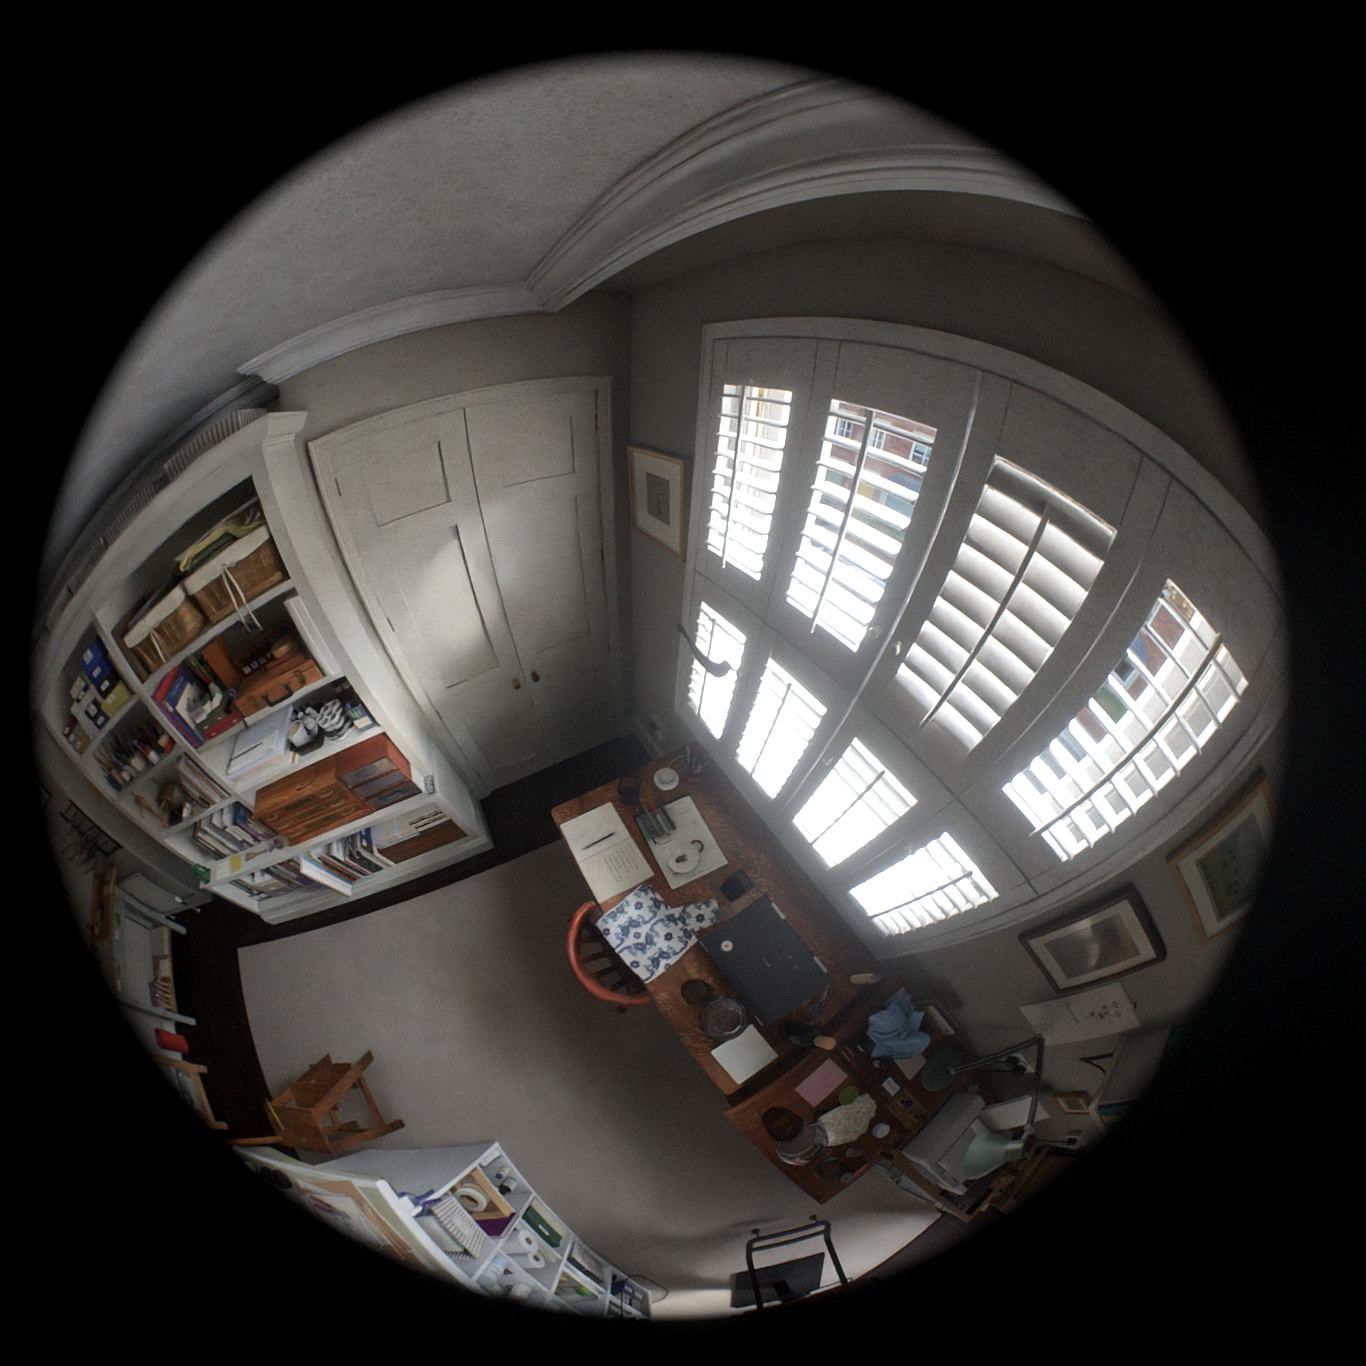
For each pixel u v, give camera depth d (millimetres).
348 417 584
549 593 1447
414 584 1082
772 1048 676
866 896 845
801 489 628
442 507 967
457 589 1200
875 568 561
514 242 302
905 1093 413
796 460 603
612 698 2097
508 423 902
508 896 1594
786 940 859
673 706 1723
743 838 1210
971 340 206
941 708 531
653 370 872
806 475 601
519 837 1850
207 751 610
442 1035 975
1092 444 142
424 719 1447
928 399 326
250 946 836
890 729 656
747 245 354
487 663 1488
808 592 765
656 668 1738
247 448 314
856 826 808
